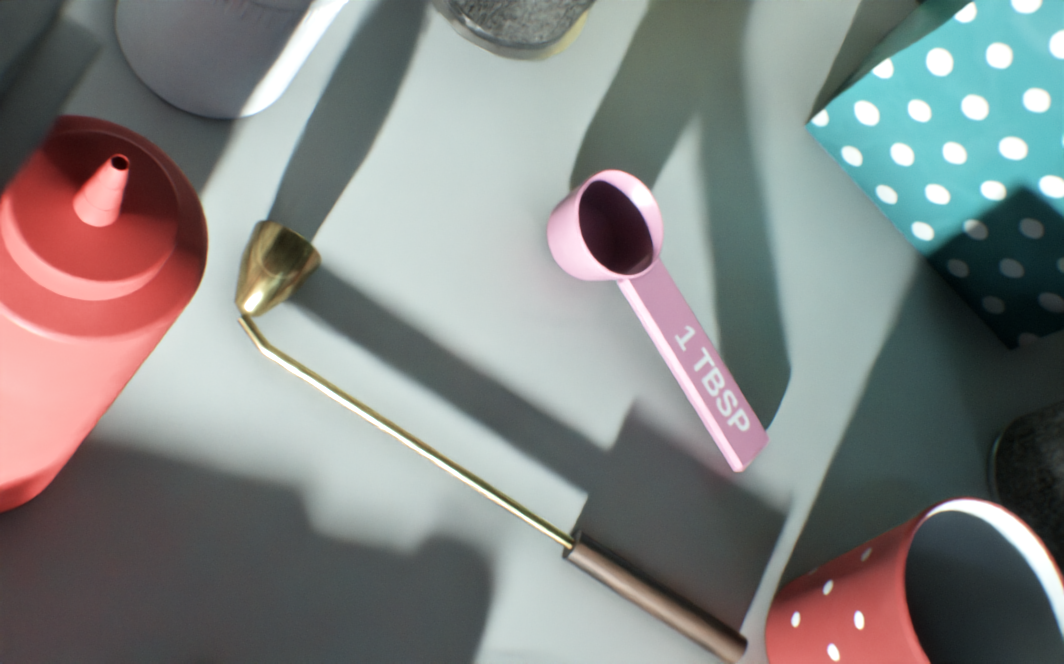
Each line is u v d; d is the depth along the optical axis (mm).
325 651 499
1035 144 611
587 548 543
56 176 332
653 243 589
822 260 657
